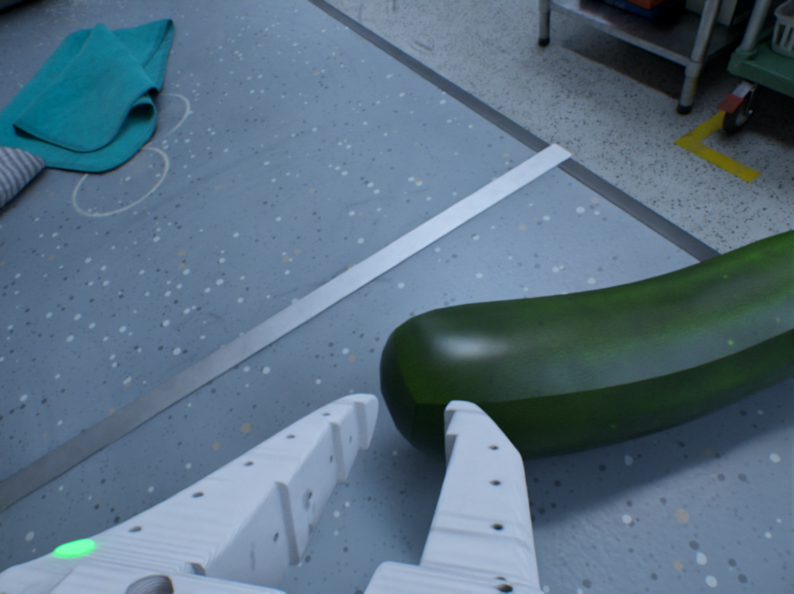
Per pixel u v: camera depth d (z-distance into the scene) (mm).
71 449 204
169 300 243
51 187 320
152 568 53
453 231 235
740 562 142
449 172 258
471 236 231
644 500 156
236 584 50
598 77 1762
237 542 73
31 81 391
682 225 1337
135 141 328
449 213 240
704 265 156
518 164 252
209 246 260
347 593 156
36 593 57
